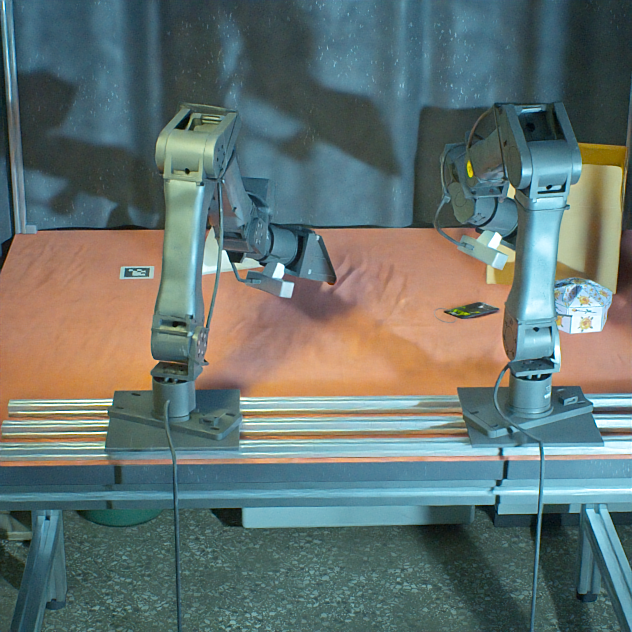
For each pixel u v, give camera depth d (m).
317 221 3.207
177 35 3.060
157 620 3.409
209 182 2.317
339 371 2.596
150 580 3.549
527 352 2.349
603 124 3.154
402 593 3.509
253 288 2.912
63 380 2.559
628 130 3.133
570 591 3.520
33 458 2.313
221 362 2.624
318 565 3.609
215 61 3.072
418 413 2.462
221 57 3.069
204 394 2.455
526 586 3.537
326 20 3.053
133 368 2.601
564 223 2.867
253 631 3.374
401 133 3.132
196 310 2.328
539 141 2.244
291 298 2.871
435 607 3.460
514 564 3.619
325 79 3.096
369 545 3.688
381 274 2.977
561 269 2.901
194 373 2.330
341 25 3.059
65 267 2.999
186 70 3.088
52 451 2.310
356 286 2.924
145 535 3.722
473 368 2.610
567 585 3.542
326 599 3.485
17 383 2.548
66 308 2.823
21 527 3.652
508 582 3.551
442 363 2.626
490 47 3.091
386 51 3.079
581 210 2.852
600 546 3.258
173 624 3.396
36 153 3.123
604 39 3.092
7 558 3.627
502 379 2.573
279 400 2.452
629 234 3.178
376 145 3.155
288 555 3.647
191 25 3.054
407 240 3.140
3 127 3.295
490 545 3.692
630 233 3.183
